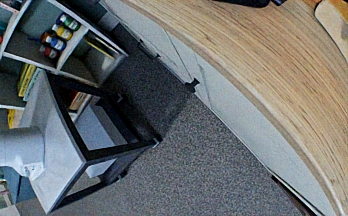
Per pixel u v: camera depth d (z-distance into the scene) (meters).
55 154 0.354
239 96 0.159
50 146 0.362
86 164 0.345
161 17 0.125
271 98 0.097
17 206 1.636
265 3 0.095
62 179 0.342
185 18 0.118
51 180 0.359
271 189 0.708
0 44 0.343
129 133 0.707
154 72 0.935
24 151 0.308
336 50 0.079
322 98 0.085
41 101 0.391
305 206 0.351
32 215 1.390
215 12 0.111
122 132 0.718
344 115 0.077
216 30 0.110
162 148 0.890
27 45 0.510
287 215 0.658
